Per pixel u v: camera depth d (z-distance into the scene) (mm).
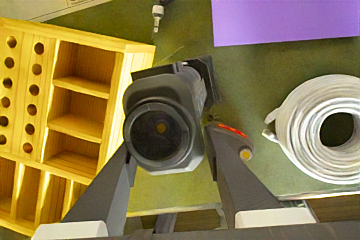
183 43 470
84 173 376
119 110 362
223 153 125
